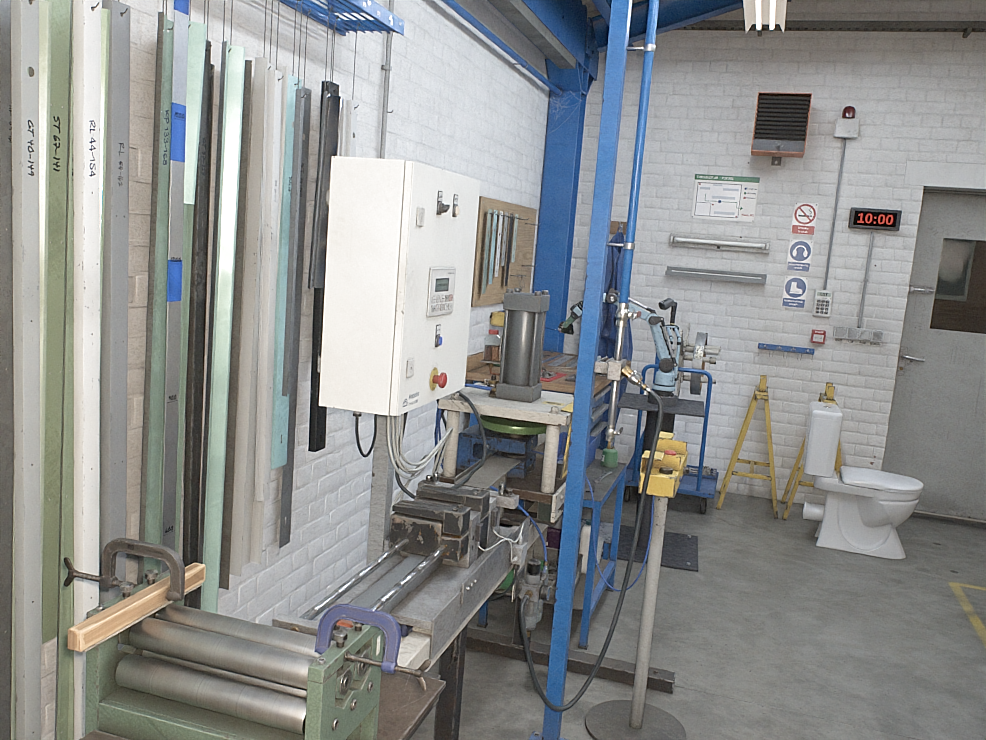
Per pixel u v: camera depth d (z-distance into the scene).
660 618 3.848
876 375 5.654
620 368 2.514
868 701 3.254
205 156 2.131
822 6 5.496
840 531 4.985
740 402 5.932
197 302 2.167
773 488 5.479
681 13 5.389
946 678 3.492
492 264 4.742
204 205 2.150
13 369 1.640
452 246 2.186
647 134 5.909
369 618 1.285
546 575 2.646
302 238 2.805
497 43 4.272
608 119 2.464
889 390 5.643
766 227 5.752
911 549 5.099
